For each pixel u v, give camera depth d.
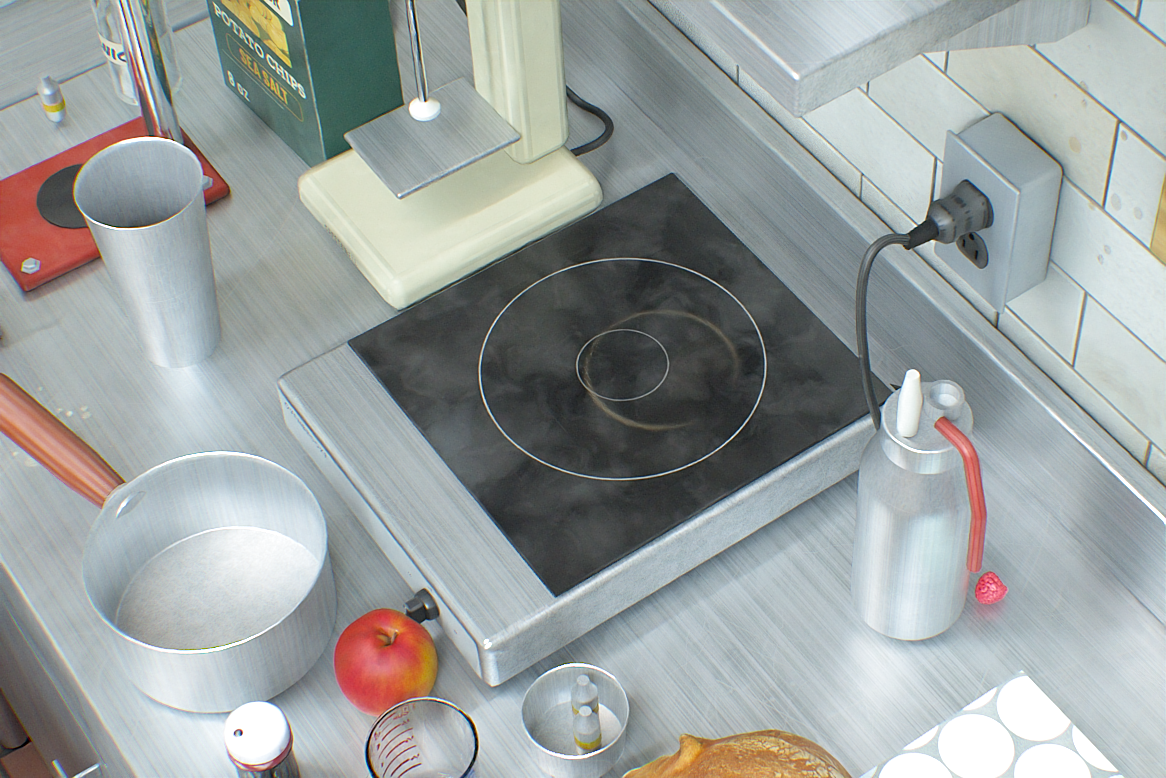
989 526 1.639
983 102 1.512
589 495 1.582
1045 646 1.574
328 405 1.643
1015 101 1.479
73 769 2.066
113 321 1.781
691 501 1.577
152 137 1.668
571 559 1.548
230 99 1.938
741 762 1.413
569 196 1.806
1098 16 1.361
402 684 1.506
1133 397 1.525
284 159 1.891
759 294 1.698
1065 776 1.505
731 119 1.782
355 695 1.514
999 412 1.638
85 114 1.930
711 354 1.661
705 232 1.739
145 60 1.782
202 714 1.552
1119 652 1.569
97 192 1.670
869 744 1.527
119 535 1.584
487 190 1.808
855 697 1.551
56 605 1.611
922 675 1.561
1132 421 1.540
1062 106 1.436
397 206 1.799
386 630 1.519
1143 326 1.474
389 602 1.607
